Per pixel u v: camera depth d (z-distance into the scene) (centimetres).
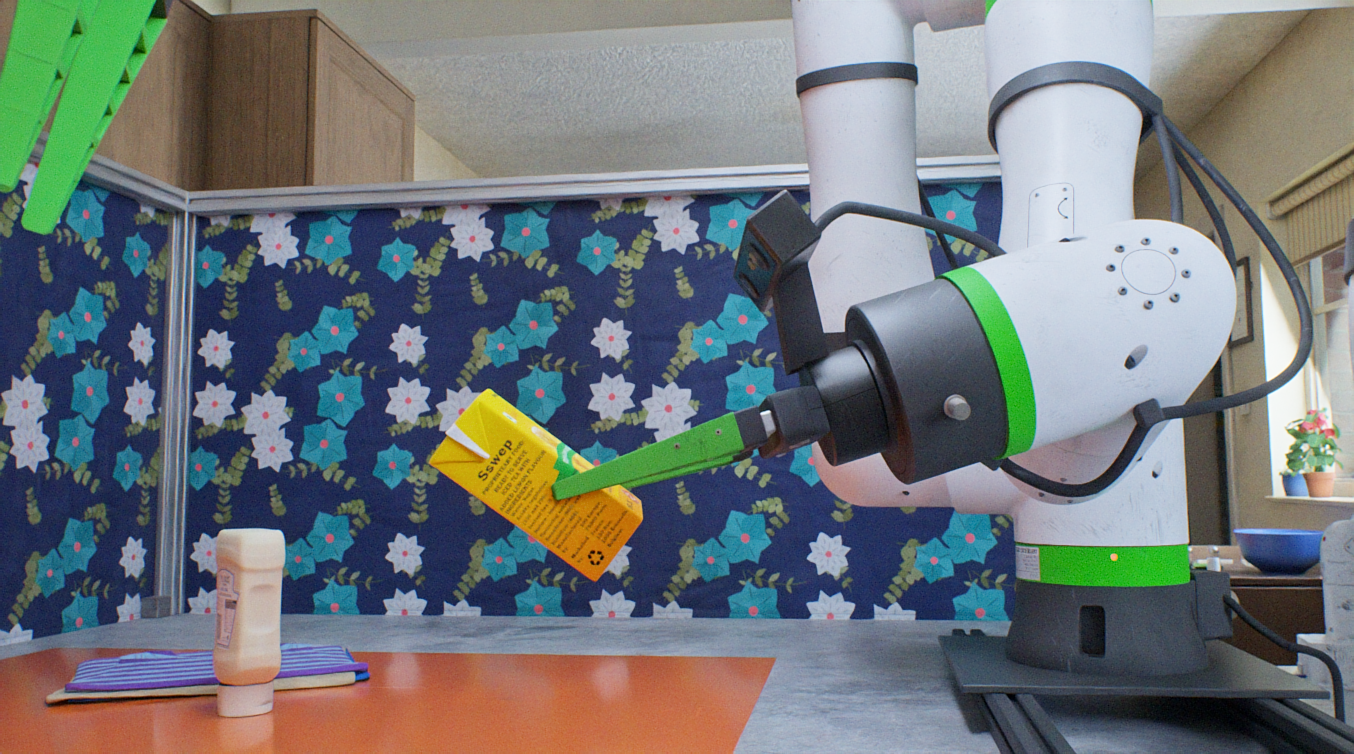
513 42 321.8
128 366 152.0
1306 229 389.4
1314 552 333.5
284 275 161.3
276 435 159.1
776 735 81.0
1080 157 75.5
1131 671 83.5
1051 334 55.0
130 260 152.9
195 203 161.8
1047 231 73.3
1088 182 74.6
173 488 157.3
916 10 93.6
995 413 55.4
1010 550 143.7
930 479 93.3
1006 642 92.7
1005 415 55.9
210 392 161.1
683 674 105.6
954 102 449.4
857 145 94.0
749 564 148.2
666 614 149.0
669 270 153.5
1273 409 405.5
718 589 148.4
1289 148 382.4
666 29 313.3
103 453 146.6
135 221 154.1
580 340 154.3
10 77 29.9
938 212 149.1
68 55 31.3
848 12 92.9
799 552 147.4
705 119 468.3
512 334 155.7
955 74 417.9
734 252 152.4
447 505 154.6
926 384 54.6
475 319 156.6
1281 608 324.4
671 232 153.9
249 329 161.2
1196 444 538.3
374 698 95.3
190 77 251.2
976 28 374.9
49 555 136.5
